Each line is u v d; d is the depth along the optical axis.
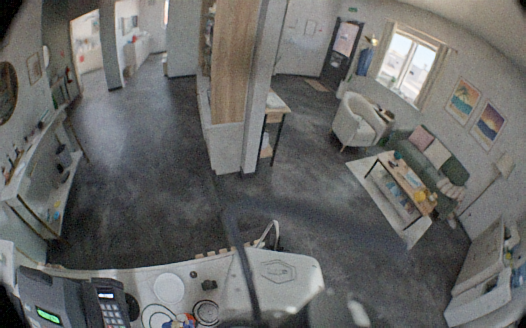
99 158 1.722
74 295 0.199
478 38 0.993
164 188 1.697
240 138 1.728
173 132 2.330
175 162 1.969
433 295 1.146
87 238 1.045
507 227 0.885
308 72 4.972
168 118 2.541
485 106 1.328
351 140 2.483
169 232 1.394
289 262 0.180
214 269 0.538
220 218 1.612
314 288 0.140
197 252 1.337
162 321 0.358
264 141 1.998
